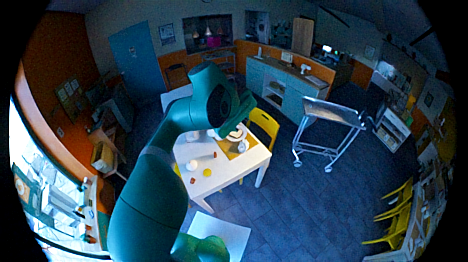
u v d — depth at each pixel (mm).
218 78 310
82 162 903
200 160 1005
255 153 1034
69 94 778
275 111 2595
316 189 1436
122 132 2116
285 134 2152
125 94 2397
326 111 1143
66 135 685
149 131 2334
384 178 1227
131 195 121
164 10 1819
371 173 1387
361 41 2677
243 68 3632
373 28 1832
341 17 2793
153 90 2918
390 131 1591
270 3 2750
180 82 3269
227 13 2559
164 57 2602
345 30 3035
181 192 168
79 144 933
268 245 1037
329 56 2854
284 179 1599
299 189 1475
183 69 3081
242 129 1202
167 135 288
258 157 1007
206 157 1024
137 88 2622
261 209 1351
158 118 2607
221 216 1312
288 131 2197
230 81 3630
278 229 1158
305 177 1582
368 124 2237
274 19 3232
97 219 696
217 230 686
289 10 3145
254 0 2529
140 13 1559
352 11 1915
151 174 151
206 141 1139
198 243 371
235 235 661
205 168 955
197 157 1025
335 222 1060
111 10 1058
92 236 506
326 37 4046
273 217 1267
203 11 2276
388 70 3408
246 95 466
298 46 1922
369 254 493
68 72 699
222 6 2369
